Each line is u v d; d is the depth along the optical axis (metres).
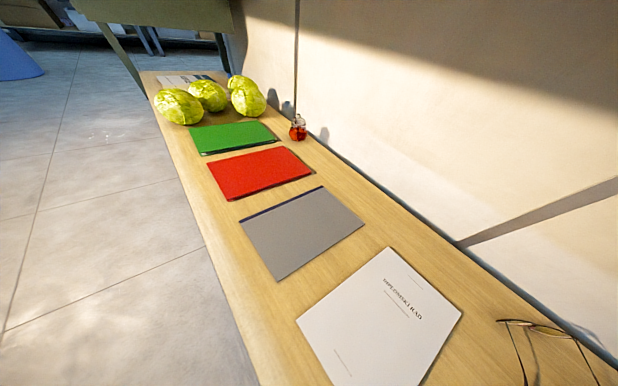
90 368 0.381
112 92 1.319
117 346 0.409
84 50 1.955
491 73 0.350
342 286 0.383
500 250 0.481
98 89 1.325
